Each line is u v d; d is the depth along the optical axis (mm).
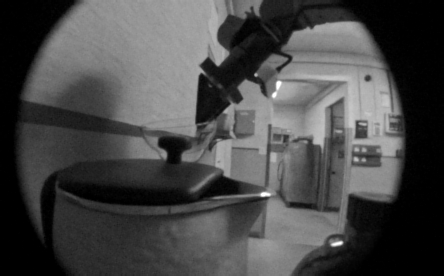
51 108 187
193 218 70
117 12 271
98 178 69
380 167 1816
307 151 3363
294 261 336
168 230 65
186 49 593
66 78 202
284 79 2157
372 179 1836
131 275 58
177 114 556
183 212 67
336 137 3175
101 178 69
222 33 334
